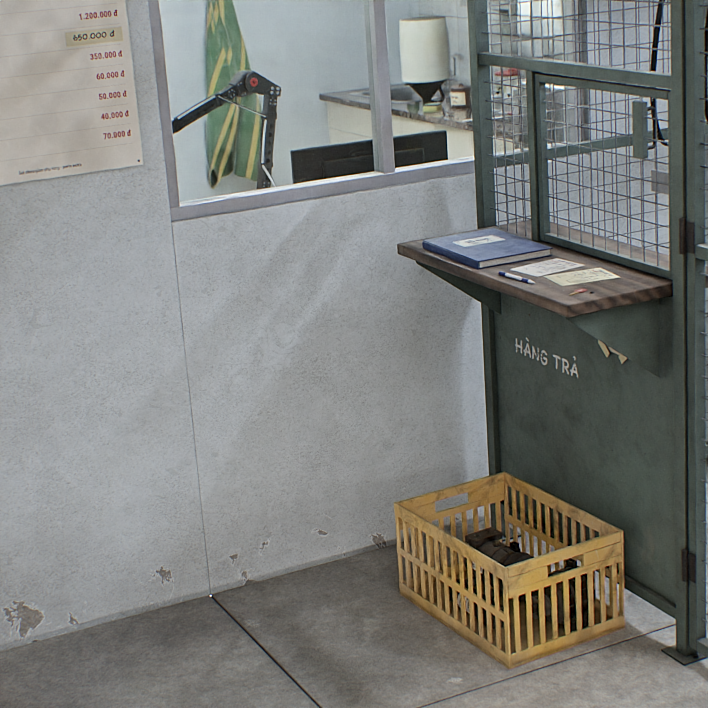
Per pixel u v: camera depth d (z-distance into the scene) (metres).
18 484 3.907
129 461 4.032
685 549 3.625
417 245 4.029
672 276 3.487
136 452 4.035
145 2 3.769
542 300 3.460
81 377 3.918
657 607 3.788
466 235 4.009
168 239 3.938
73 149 3.762
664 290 3.483
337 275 4.183
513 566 3.651
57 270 3.824
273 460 4.226
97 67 3.742
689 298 3.437
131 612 4.136
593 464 3.955
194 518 4.157
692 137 3.321
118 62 3.763
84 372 3.918
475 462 4.535
